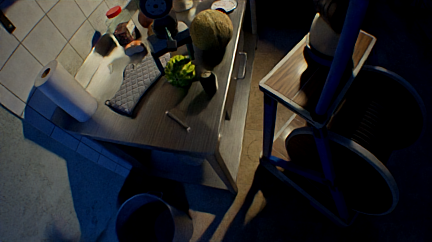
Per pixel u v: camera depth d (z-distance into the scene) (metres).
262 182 1.292
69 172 0.741
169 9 0.431
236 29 0.781
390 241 0.895
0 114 0.447
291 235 1.086
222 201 1.278
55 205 0.656
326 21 0.539
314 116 0.556
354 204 0.799
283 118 1.492
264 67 1.770
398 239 0.882
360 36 0.685
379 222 0.979
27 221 0.519
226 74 0.668
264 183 1.286
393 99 0.720
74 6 0.671
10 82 0.470
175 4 0.899
